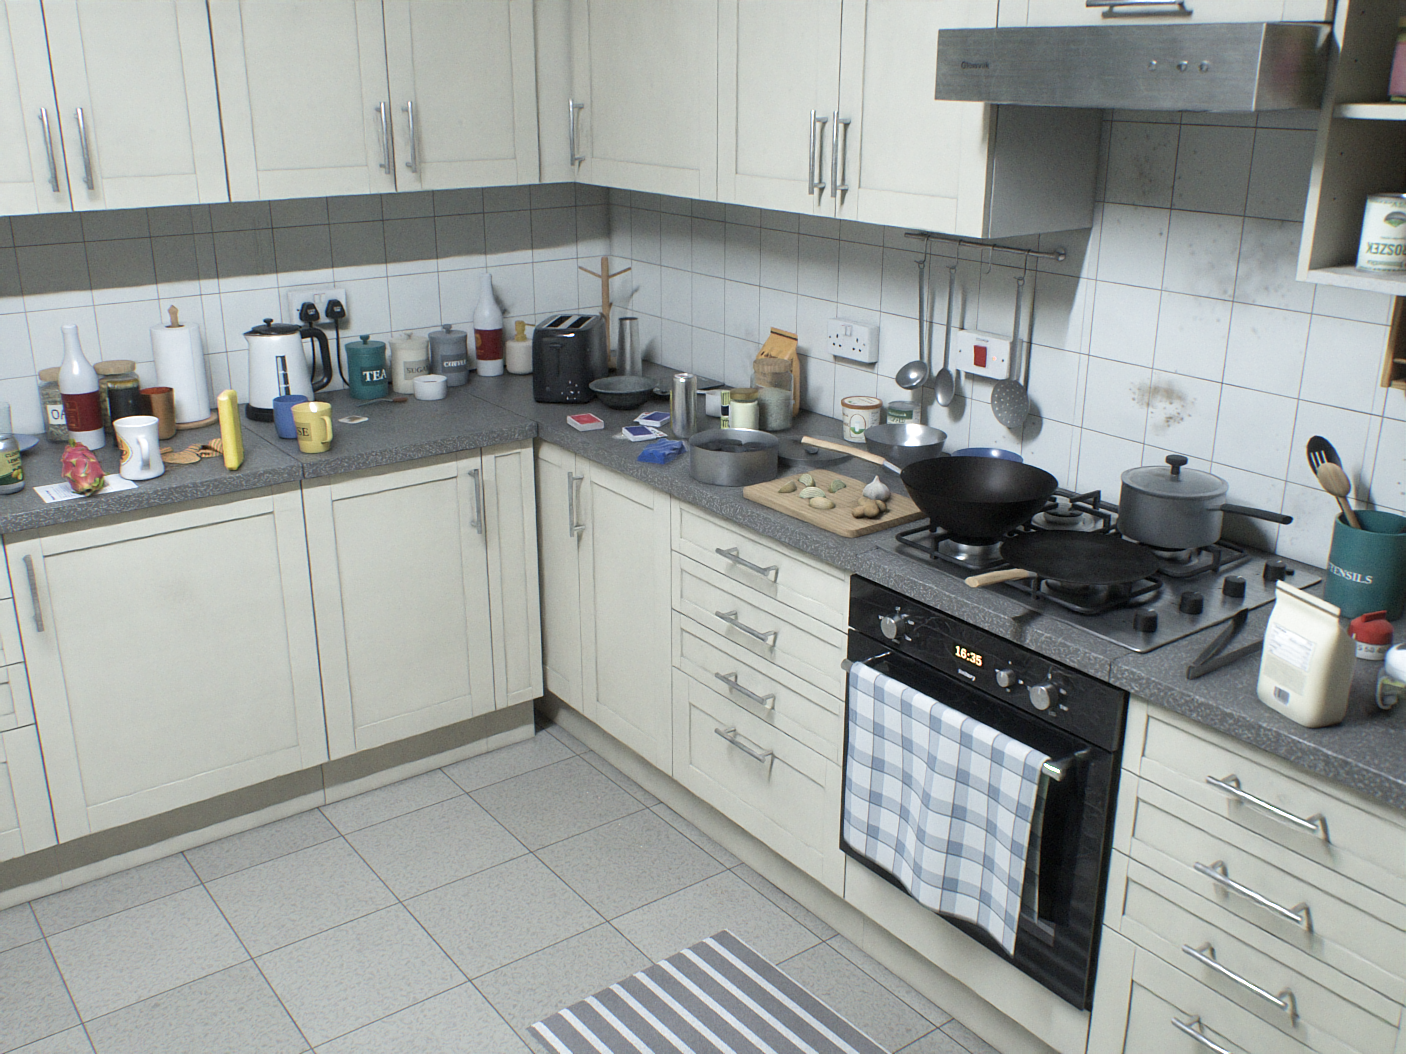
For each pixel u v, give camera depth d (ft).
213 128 9.668
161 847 10.163
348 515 10.153
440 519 10.638
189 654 9.704
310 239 11.351
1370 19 6.205
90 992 8.738
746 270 11.494
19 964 9.006
